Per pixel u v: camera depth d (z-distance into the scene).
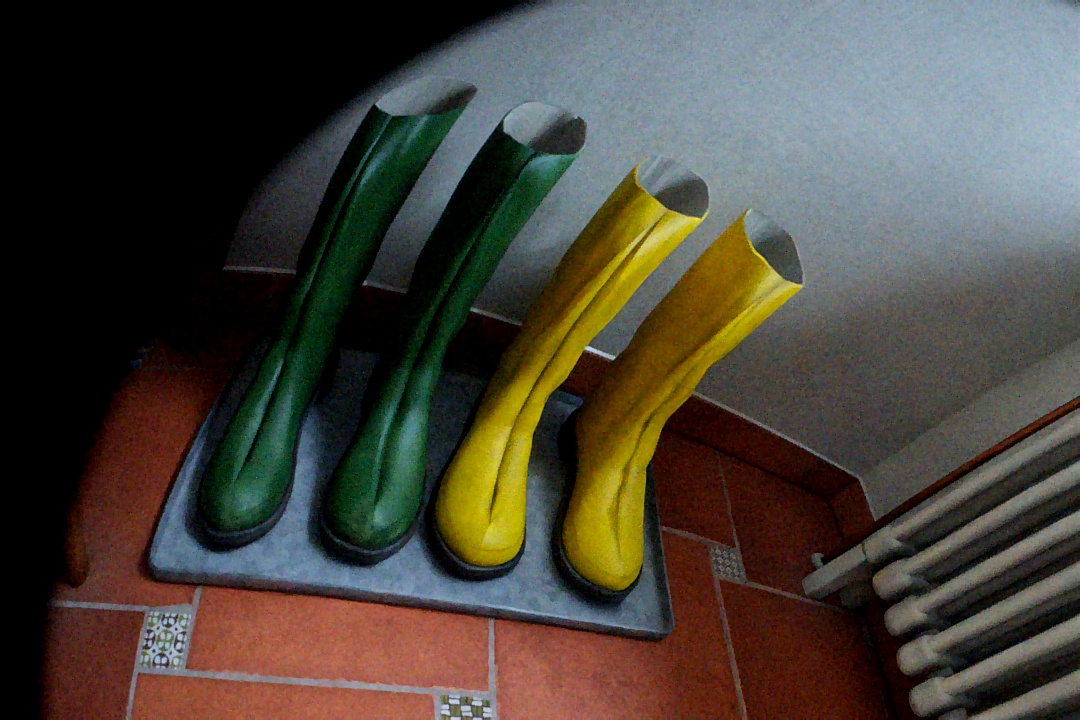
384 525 0.391
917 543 0.842
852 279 0.611
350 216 0.197
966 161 0.430
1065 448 0.678
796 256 0.474
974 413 0.890
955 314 0.693
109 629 0.181
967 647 0.781
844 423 0.898
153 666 0.224
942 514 0.772
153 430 0.206
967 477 0.900
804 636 0.871
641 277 0.397
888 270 0.603
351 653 0.385
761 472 0.960
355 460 0.371
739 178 0.432
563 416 0.654
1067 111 0.331
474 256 0.301
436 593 0.462
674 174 0.366
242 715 0.292
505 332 0.539
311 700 0.346
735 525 0.848
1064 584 0.645
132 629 0.205
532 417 0.481
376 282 0.379
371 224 0.224
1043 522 0.746
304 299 0.237
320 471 0.382
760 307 0.457
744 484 0.907
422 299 0.324
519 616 0.517
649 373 0.520
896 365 0.785
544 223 0.416
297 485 0.360
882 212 0.508
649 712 0.613
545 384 0.462
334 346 0.336
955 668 0.818
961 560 0.792
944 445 0.930
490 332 0.529
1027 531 0.763
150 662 0.221
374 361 0.446
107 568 0.176
